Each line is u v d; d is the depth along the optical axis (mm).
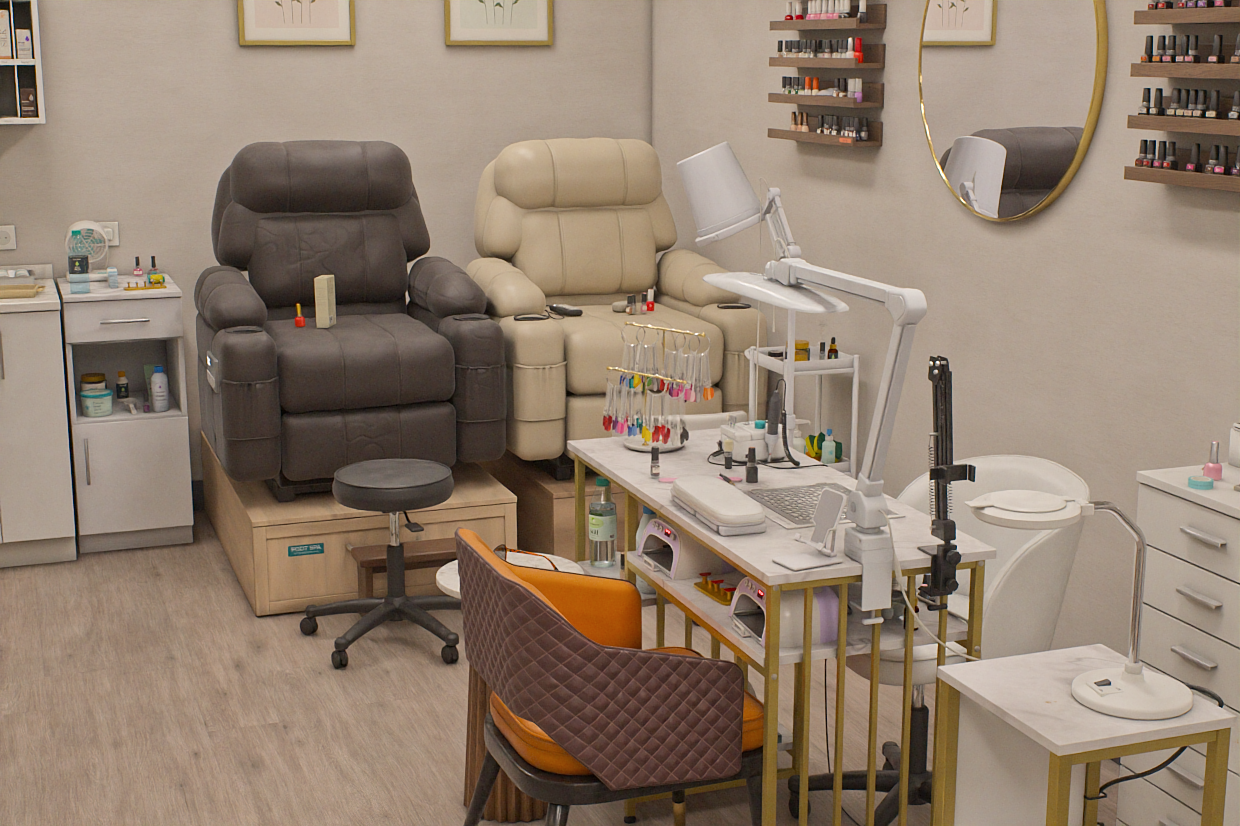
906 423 4939
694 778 3111
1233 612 3023
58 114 5902
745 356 5580
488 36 6358
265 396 5049
